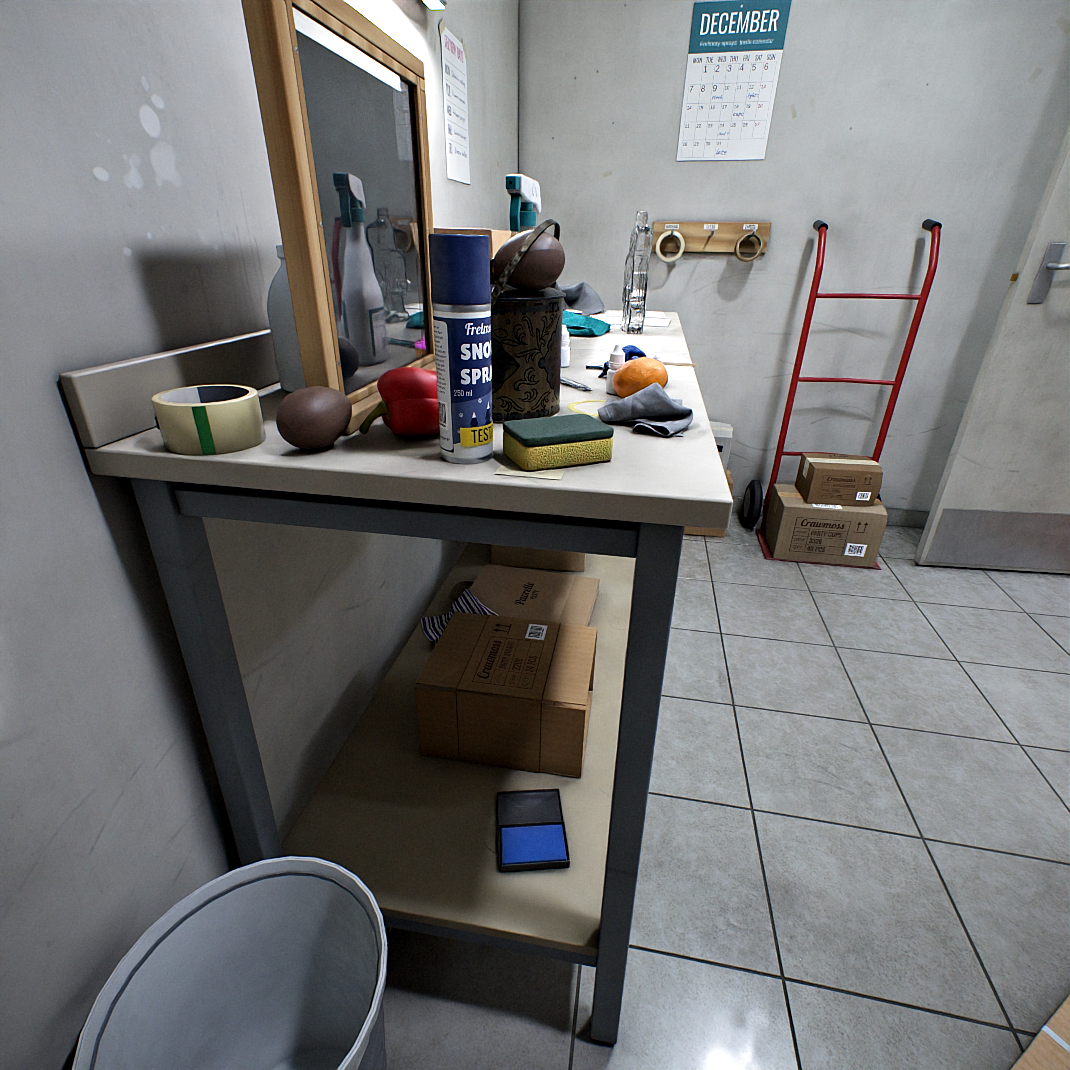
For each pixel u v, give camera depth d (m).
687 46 2.084
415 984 1.007
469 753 1.123
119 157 0.625
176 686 0.765
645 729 0.660
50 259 0.563
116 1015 0.660
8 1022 0.601
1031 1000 1.016
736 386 2.519
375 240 0.770
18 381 0.543
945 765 1.446
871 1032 0.965
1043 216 1.813
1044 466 2.117
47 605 0.588
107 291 0.621
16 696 0.568
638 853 0.746
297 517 0.629
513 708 1.058
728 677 1.714
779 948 1.068
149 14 0.650
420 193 0.856
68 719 0.622
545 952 0.877
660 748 1.468
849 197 2.184
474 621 1.254
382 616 1.393
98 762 0.663
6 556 0.547
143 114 0.649
